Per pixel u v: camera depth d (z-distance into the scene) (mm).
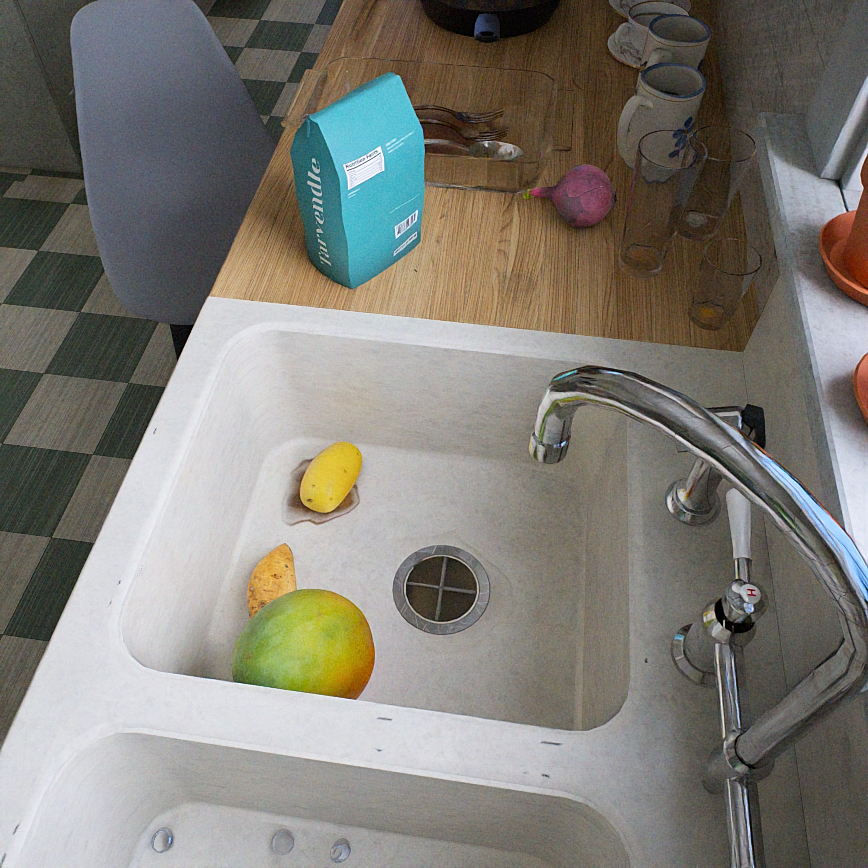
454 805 635
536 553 914
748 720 545
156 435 776
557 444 494
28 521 1762
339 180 785
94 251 2324
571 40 1267
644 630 656
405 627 857
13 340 2102
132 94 1622
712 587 680
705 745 600
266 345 885
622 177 1042
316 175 802
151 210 1735
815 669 409
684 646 630
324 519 940
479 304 893
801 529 355
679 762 592
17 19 2164
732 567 692
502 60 1226
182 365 833
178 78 1642
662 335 865
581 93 1169
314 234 872
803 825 566
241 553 911
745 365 821
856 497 510
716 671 572
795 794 579
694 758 594
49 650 642
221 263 1645
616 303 895
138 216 1716
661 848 557
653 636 653
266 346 886
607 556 790
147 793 700
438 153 1061
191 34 1598
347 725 607
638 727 608
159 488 739
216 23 3184
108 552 697
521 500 958
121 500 730
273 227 974
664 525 718
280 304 891
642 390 401
